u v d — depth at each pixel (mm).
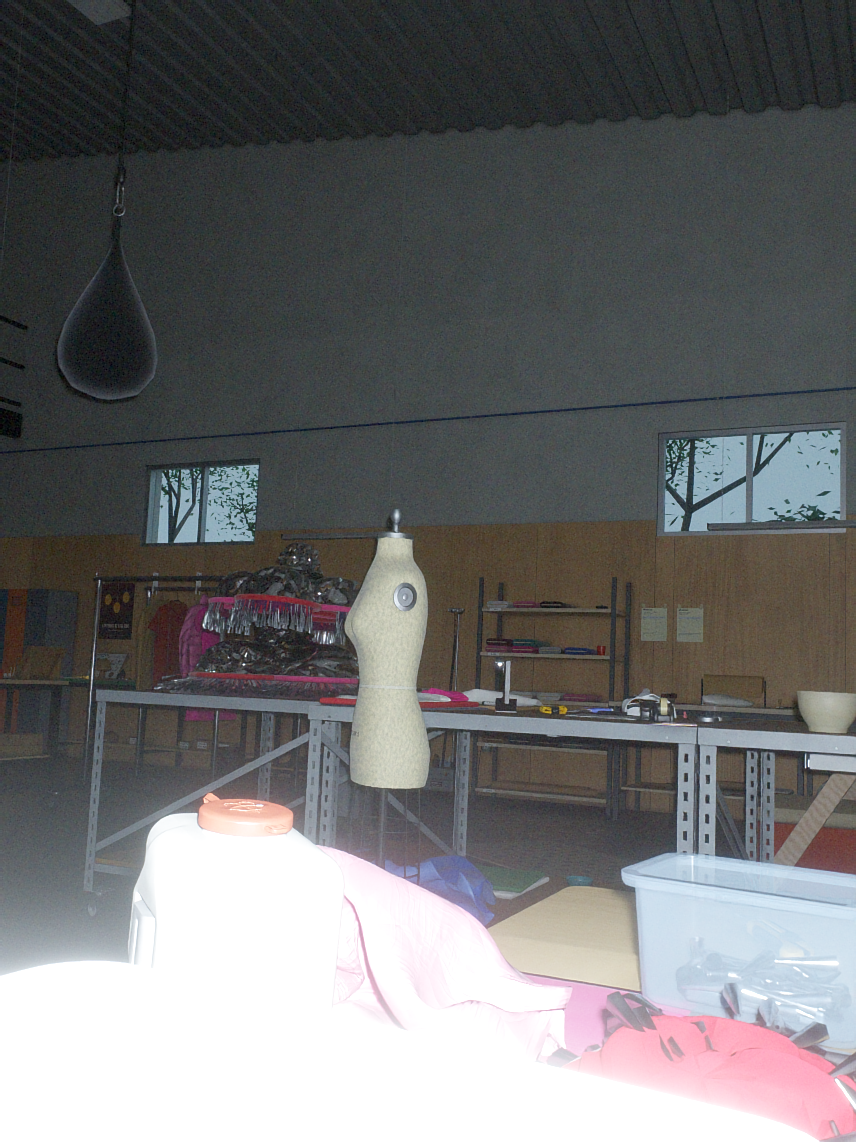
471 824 7353
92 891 4082
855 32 7568
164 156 11710
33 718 10997
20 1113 307
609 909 1381
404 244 10228
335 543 10176
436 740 9486
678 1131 234
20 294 12457
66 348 3935
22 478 12107
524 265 9645
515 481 9445
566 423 9296
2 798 7666
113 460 11538
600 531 9039
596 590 8996
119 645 11197
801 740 2649
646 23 7874
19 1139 306
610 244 9304
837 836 4985
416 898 765
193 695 3970
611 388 9151
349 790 6271
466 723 3058
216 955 533
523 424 9473
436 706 3313
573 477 9212
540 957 1016
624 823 7764
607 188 9375
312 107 10184
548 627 9146
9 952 3614
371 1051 276
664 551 8780
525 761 9101
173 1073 307
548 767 9006
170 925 547
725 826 3231
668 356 8963
